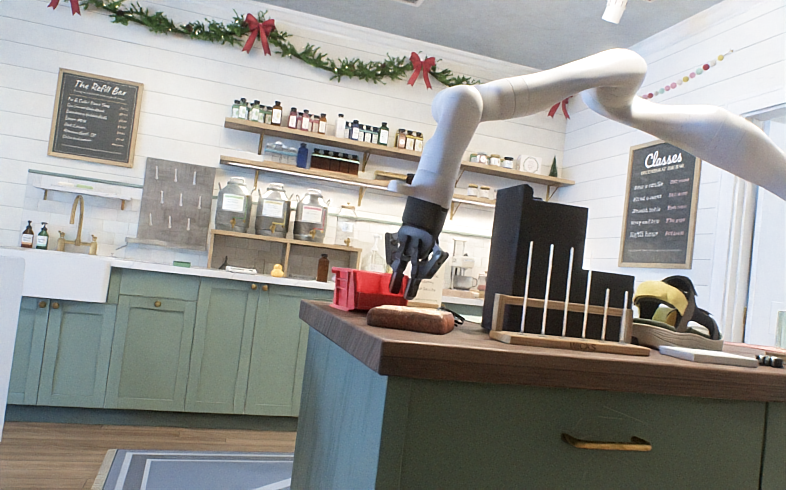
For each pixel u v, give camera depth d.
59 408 3.262
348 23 4.244
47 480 2.478
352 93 4.318
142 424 3.384
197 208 3.968
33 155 3.723
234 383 3.481
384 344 0.663
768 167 1.063
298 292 3.582
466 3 3.730
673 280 1.086
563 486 0.792
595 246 4.277
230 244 4.042
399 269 1.072
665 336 0.981
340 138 4.072
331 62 4.158
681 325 1.015
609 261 4.108
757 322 3.152
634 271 3.855
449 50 4.480
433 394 0.739
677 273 3.501
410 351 0.671
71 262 3.191
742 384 0.810
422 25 4.131
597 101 1.112
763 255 3.165
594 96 1.111
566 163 4.767
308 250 4.196
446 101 0.997
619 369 0.752
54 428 3.156
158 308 3.354
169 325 3.378
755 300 3.149
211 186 3.994
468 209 4.582
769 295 3.173
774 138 3.189
